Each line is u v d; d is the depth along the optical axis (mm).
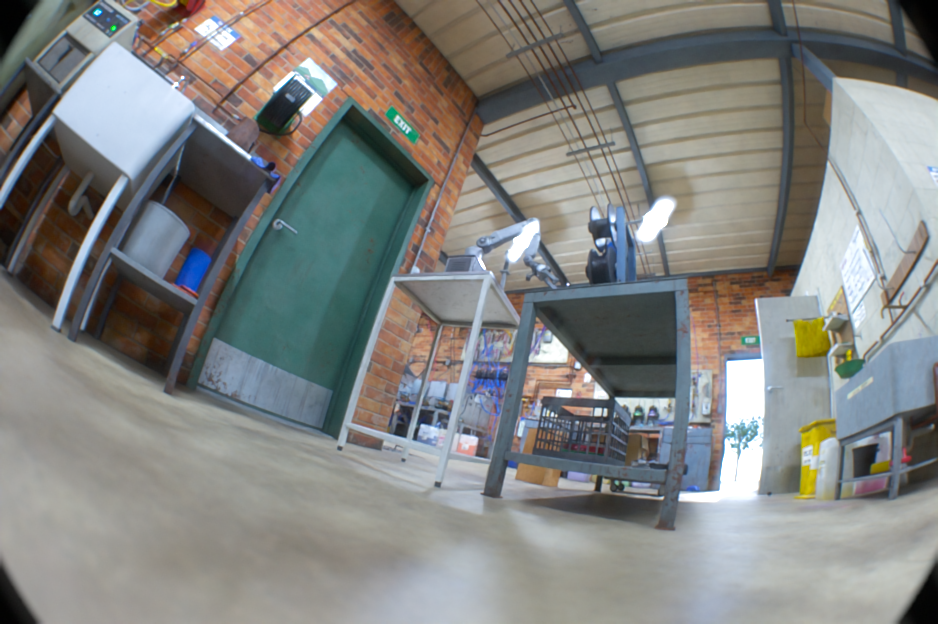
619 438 1207
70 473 104
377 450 1980
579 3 1946
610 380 2368
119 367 625
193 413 683
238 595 133
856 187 1057
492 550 448
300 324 1820
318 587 198
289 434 1202
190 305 867
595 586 315
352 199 2148
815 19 777
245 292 1551
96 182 621
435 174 2621
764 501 1390
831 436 1293
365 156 2234
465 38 2555
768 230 3432
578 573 369
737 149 2644
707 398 3981
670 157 3170
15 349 135
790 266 3734
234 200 1208
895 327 760
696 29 1711
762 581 224
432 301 1789
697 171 3177
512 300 7111
